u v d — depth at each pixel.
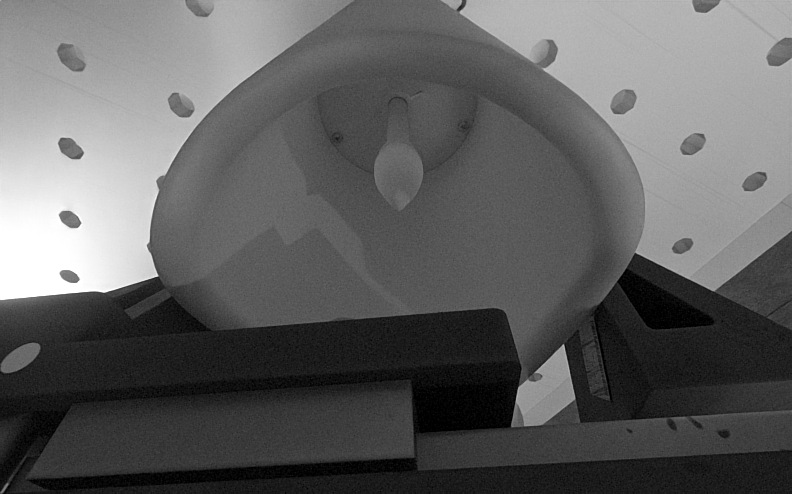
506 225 0.113
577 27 0.175
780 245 1.312
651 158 0.211
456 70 0.050
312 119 0.157
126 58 0.183
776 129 0.202
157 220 0.056
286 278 0.100
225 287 0.076
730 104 0.195
